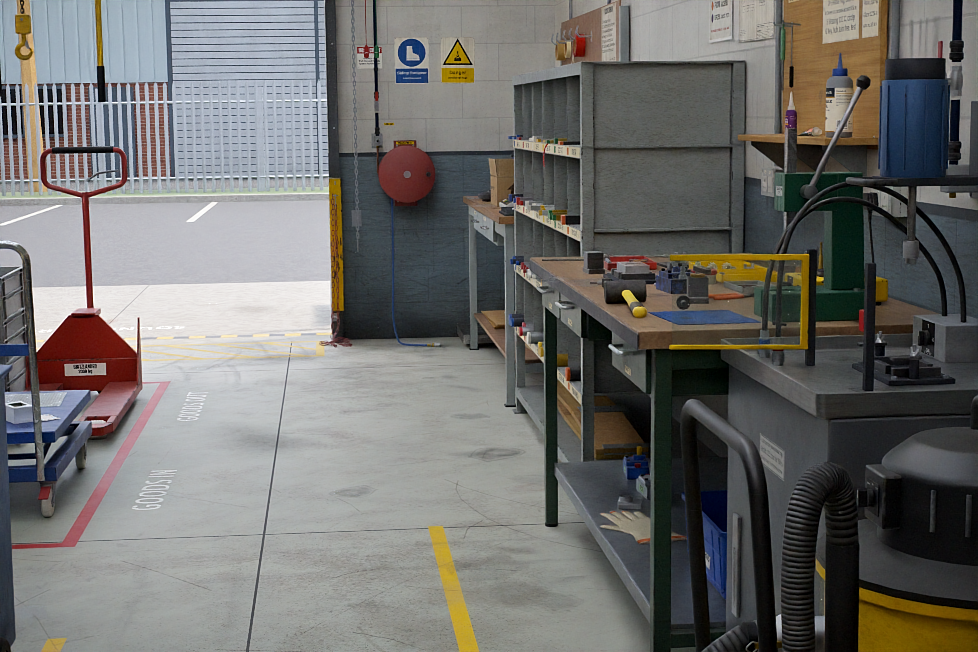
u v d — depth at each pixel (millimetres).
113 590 4542
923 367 2964
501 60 9473
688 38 6032
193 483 5867
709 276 4257
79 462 6092
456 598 4432
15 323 7651
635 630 4140
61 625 4230
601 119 5195
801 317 3144
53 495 5389
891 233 3912
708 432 5830
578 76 5477
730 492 3357
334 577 4649
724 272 4378
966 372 3068
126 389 7434
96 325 7625
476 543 5002
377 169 9448
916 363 2931
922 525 2207
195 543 5037
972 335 3179
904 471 2234
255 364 8683
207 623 4236
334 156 9311
